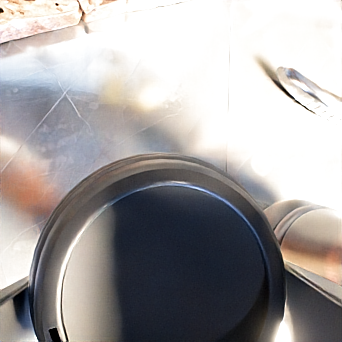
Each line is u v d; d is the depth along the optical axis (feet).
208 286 0.255
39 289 0.221
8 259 0.543
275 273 0.261
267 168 0.650
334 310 0.215
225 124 0.643
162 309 0.244
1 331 0.229
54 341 0.278
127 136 0.603
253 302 0.261
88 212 0.234
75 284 0.231
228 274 0.260
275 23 0.690
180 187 0.260
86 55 0.605
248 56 0.669
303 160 0.668
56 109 0.584
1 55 0.576
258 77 0.668
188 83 0.638
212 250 0.259
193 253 0.255
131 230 0.246
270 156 0.654
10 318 0.241
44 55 0.590
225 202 0.263
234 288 0.259
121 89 0.611
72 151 0.581
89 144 0.588
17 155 0.563
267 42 0.681
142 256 0.246
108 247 0.240
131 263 0.243
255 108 0.659
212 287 0.255
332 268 0.374
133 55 0.622
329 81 0.700
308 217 0.461
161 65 0.631
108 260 0.239
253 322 0.259
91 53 0.607
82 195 0.242
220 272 0.258
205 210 0.262
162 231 0.252
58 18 0.565
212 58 0.653
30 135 0.571
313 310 0.243
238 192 0.264
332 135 0.687
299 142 0.670
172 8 0.648
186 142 0.624
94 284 0.235
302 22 0.703
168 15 0.645
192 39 0.649
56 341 0.282
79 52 0.603
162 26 0.640
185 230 0.256
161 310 0.244
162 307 0.245
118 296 0.238
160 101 0.623
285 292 0.264
